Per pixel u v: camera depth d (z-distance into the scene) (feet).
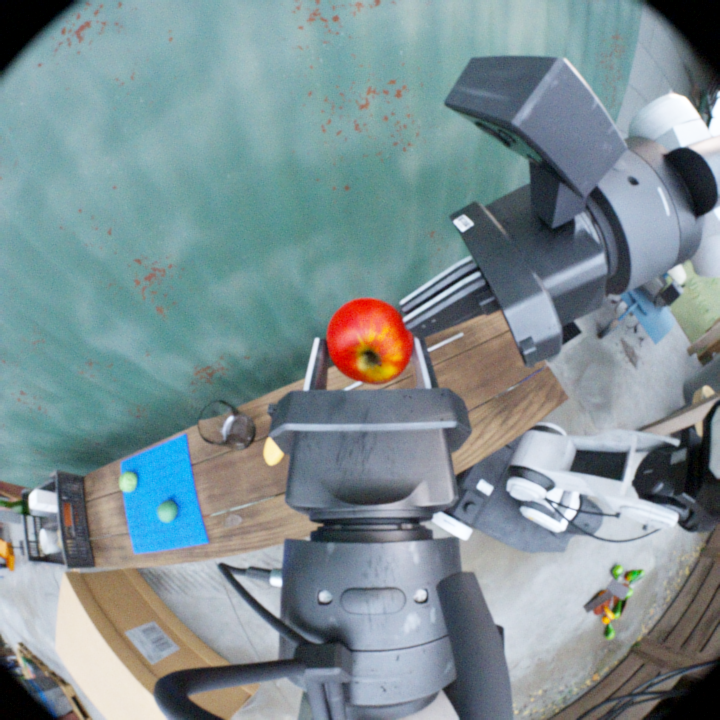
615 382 3.625
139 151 0.539
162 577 2.800
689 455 0.543
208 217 1.016
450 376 1.636
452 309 0.482
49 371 0.987
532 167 0.266
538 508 2.128
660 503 0.656
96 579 1.793
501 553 2.772
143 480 1.452
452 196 1.459
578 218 0.268
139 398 1.810
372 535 0.284
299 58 0.496
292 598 0.228
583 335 3.796
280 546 3.155
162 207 0.825
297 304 1.851
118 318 1.123
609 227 0.244
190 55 0.317
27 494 1.082
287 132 0.820
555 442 1.568
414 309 0.553
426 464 0.366
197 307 1.404
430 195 1.390
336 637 0.175
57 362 1.033
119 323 1.170
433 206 1.466
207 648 2.118
